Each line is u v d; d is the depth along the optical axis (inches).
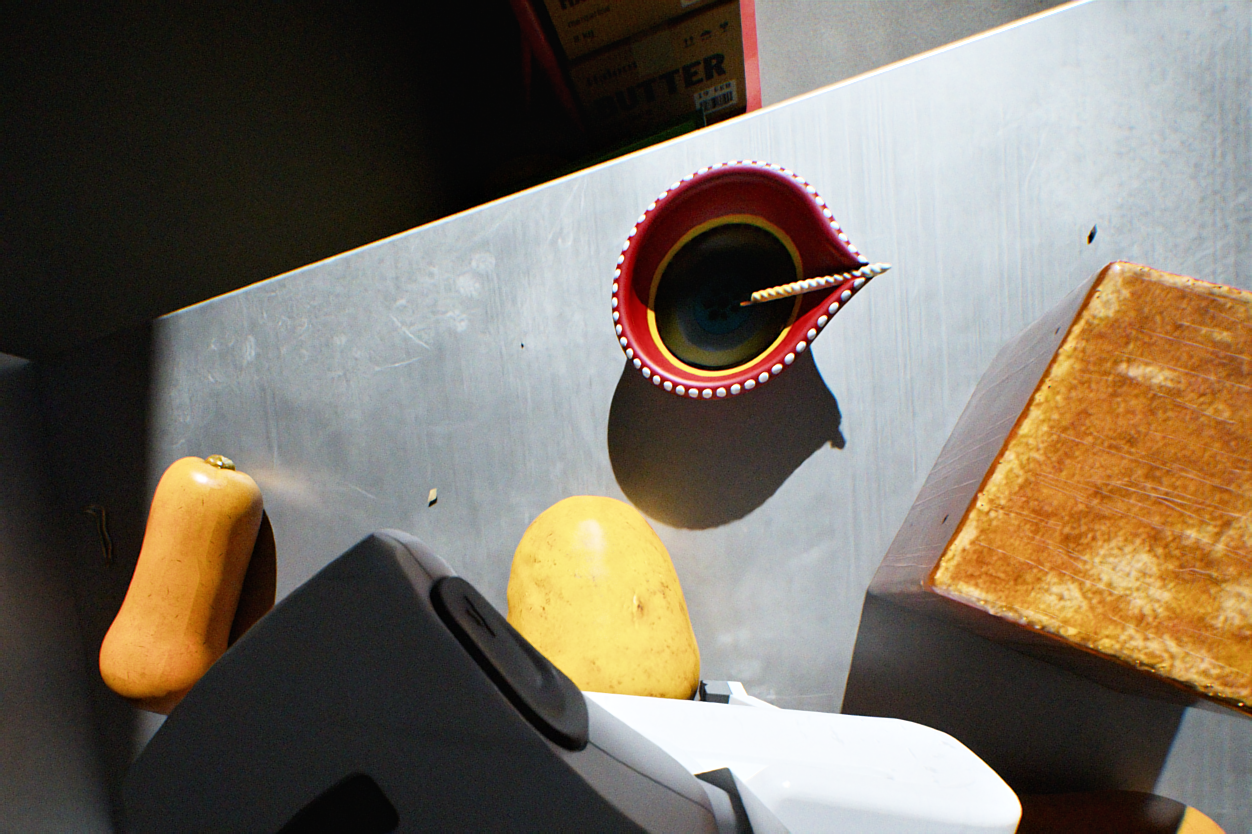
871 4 37.53
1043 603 6.93
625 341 10.29
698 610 11.55
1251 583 6.36
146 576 13.09
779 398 10.68
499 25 44.36
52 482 16.17
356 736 3.70
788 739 7.58
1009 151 9.29
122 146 19.60
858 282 9.14
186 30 22.14
